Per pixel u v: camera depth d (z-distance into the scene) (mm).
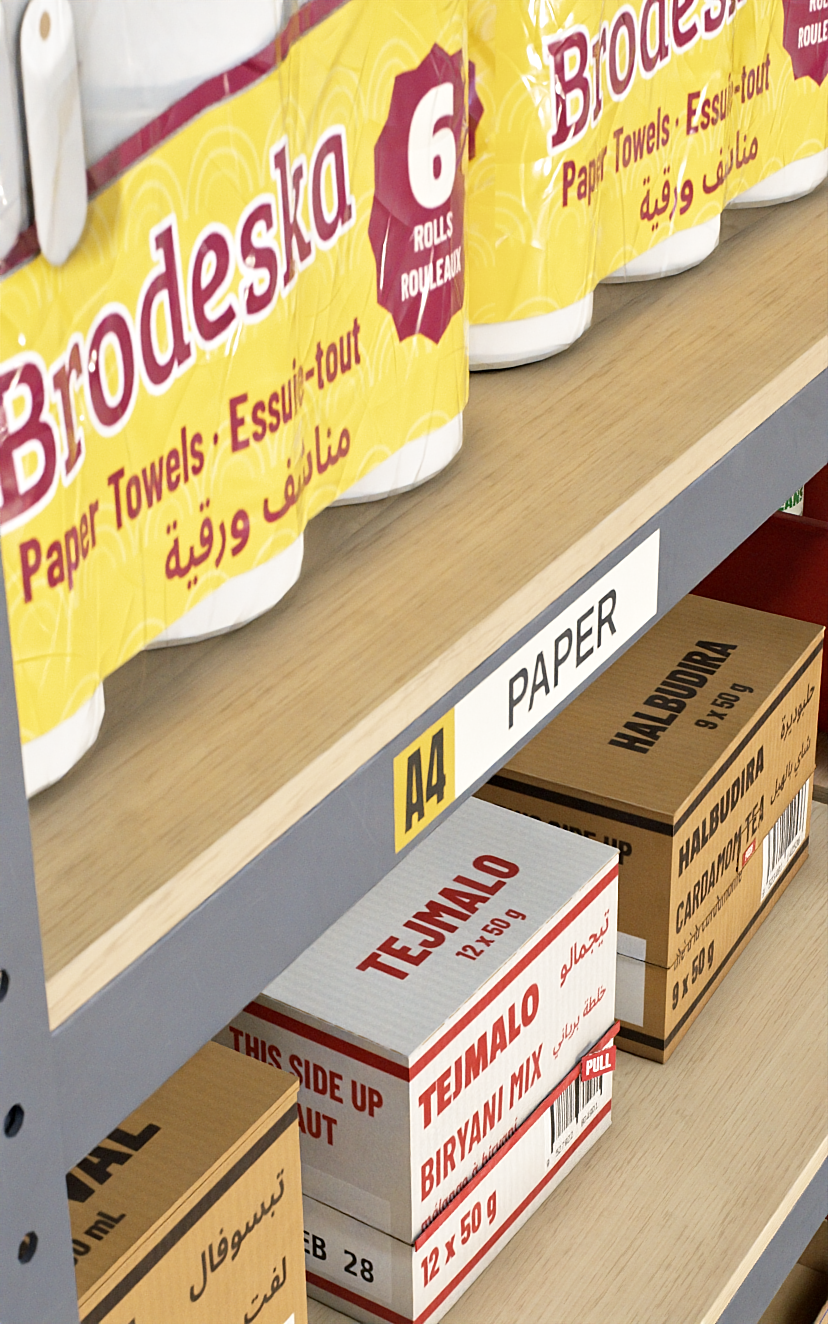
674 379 987
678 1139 1315
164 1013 685
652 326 1040
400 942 1176
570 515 875
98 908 660
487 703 820
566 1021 1238
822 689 1671
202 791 713
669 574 936
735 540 989
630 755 1349
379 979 1150
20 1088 622
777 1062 1372
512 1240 1247
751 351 1013
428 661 780
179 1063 698
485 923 1189
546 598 843
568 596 859
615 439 935
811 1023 1403
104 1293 944
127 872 676
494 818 1273
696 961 1385
